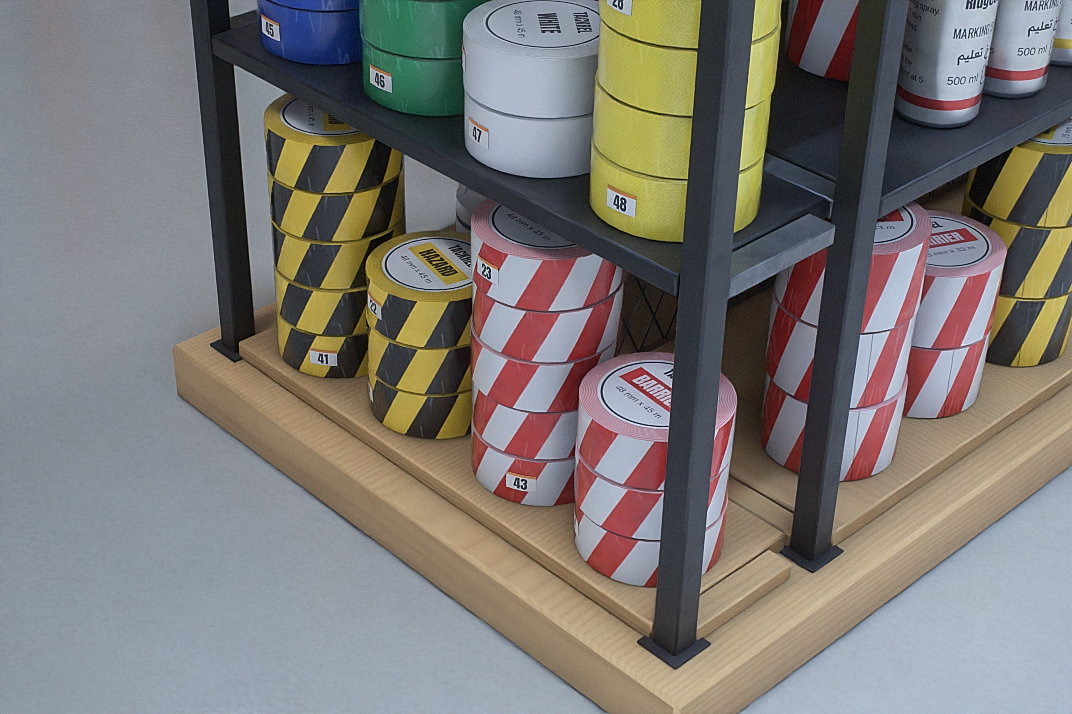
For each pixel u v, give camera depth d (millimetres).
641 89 1157
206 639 1438
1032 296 1610
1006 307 1620
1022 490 1592
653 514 1338
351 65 1449
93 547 1533
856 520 1461
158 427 1683
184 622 1455
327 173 1499
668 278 1182
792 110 1392
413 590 1493
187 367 1681
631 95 1165
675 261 1190
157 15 2523
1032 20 1378
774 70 1181
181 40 2451
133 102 2281
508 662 1422
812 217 1250
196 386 1682
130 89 2314
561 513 1456
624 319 1711
